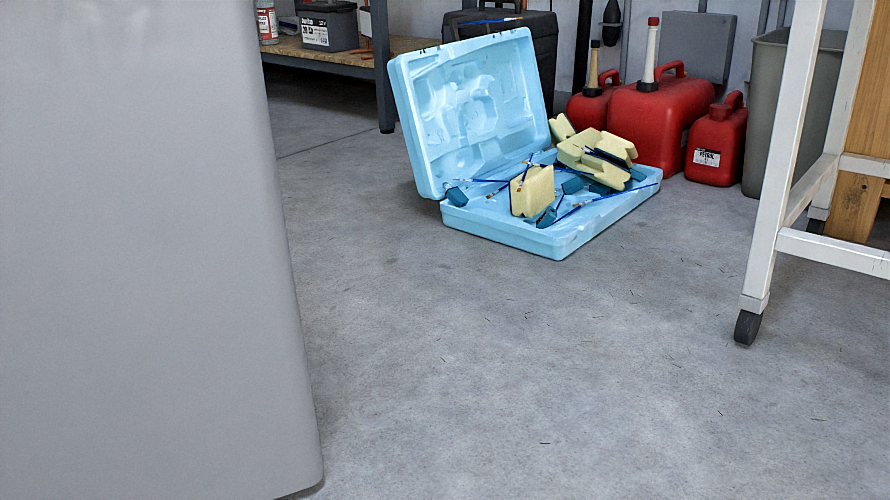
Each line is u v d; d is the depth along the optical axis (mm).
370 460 843
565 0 2134
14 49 487
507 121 1718
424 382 985
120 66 524
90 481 657
